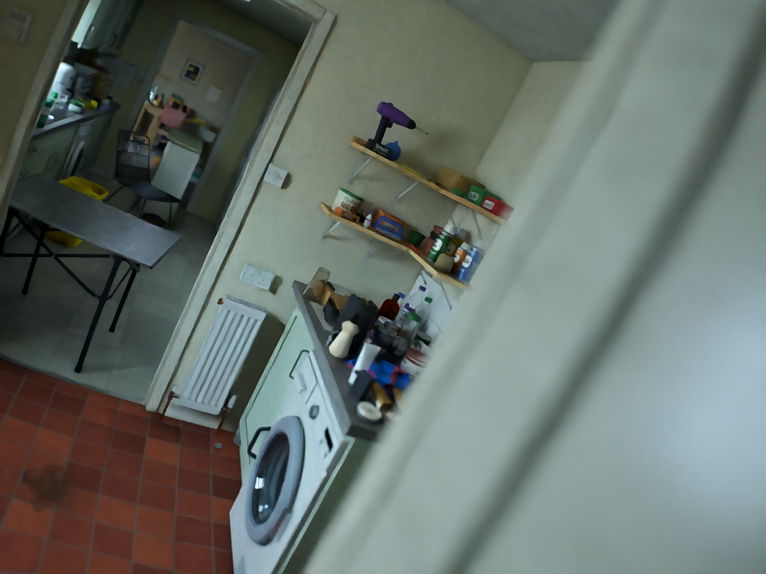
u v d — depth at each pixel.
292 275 2.679
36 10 1.952
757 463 0.203
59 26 1.989
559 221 0.381
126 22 5.297
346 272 2.758
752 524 0.194
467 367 0.413
